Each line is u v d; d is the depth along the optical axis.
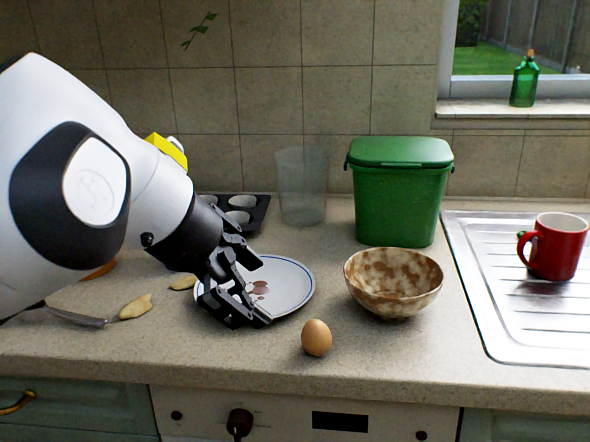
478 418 0.672
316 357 0.659
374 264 0.795
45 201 0.296
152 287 0.830
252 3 1.011
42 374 0.694
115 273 0.876
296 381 0.639
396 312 0.679
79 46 1.095
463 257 0.886
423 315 0.737
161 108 1.134
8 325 0.745
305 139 1.122
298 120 1.105
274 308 0.751
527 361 0.634
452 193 1.133
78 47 1.097
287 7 1.005
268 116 1.110
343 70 1.045
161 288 0.827
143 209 0.411
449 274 0.839
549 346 0.671
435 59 1.012
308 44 1.031
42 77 0.347
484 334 0.686
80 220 0.308
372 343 0.682
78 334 0.720
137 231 0.421
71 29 1.081
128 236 0.426
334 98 1.073
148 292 0.817
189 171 1.195
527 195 1.113
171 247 0.449
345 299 0.781
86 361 0.672
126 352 0.680
